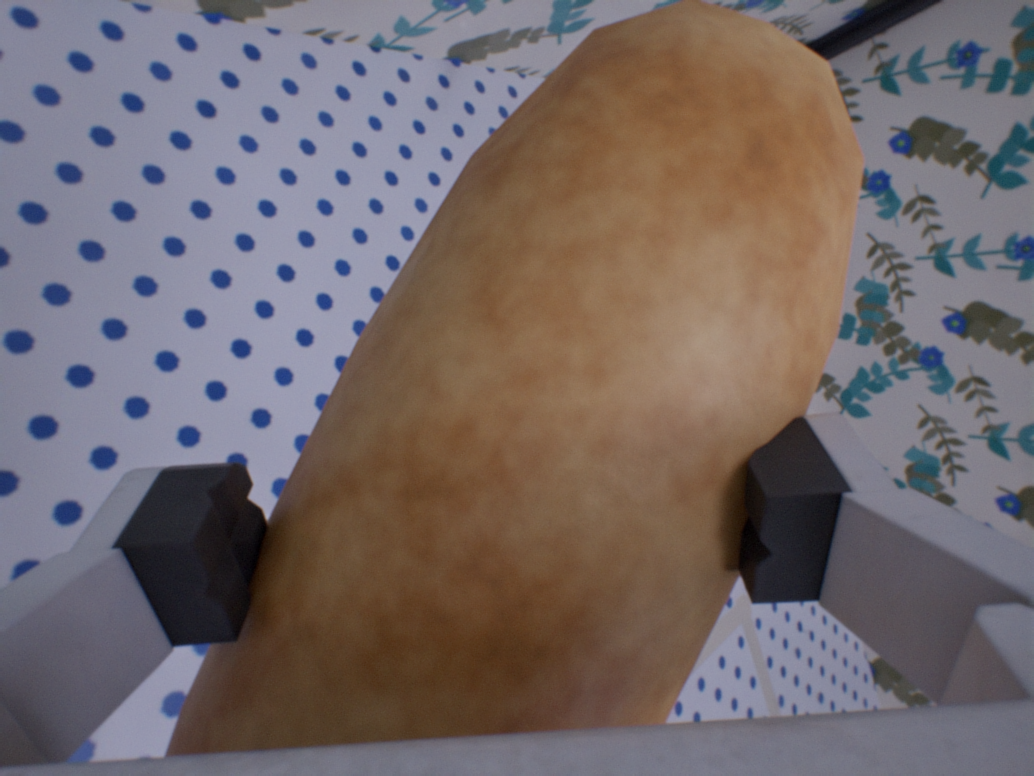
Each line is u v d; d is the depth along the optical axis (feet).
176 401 1.069
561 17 1.615
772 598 0.283
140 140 1.115
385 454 0.275
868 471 0.260
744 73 0.295
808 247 0.283
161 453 1.039
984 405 2.159
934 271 2.181
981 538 0.225
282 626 0.284
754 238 0.274
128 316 1.047
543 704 0.263
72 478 0.954
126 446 1.008
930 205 2.154
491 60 1.725
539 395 0.262
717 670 1.899
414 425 0.271
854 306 2.358
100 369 1.006
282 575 0.292
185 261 1.124
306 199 1.307
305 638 0.275
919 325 2.237
